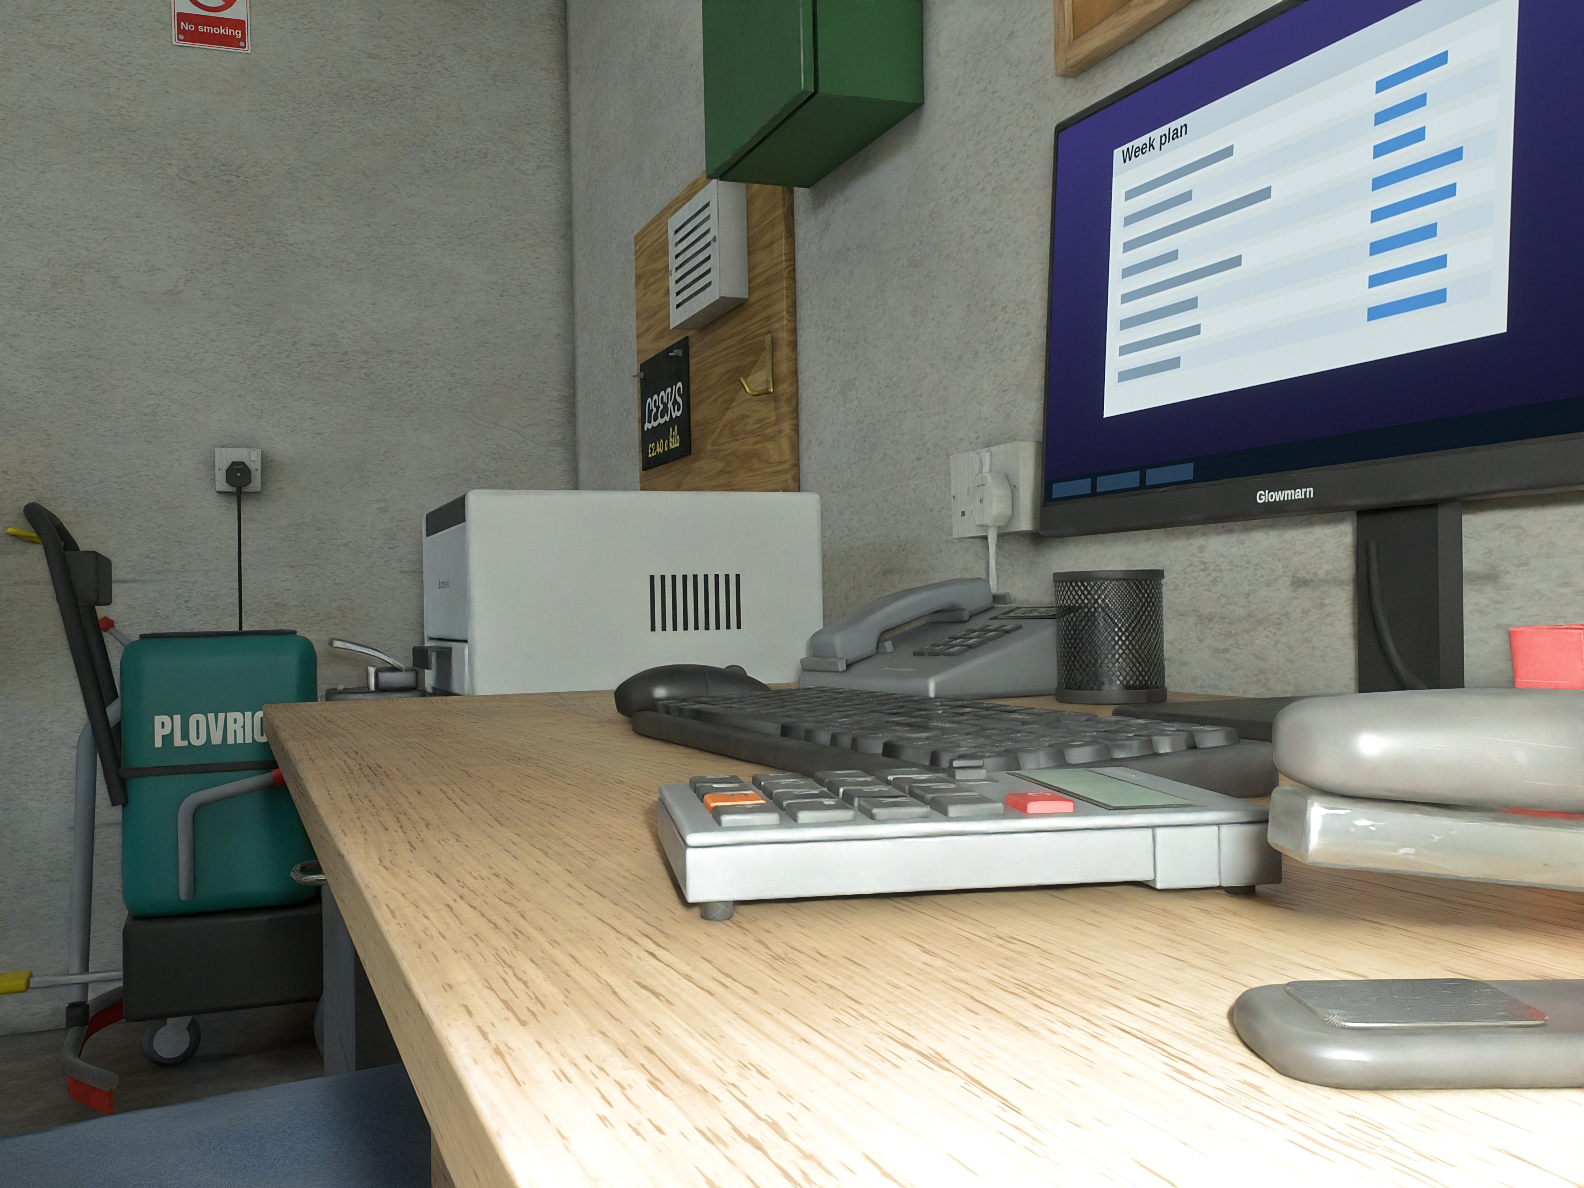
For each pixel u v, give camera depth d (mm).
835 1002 287
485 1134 229
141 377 3130
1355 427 795
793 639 1658
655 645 1603
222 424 3183
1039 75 1497
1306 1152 206
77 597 2575
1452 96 751
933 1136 214
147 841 2575
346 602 3263
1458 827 239
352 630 3267
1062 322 1053
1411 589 863
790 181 2038
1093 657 1178
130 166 3132
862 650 1290
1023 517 1474
